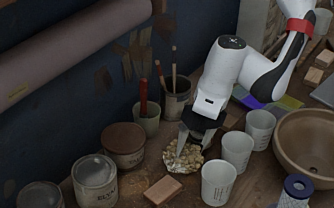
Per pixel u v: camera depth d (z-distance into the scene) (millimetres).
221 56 1008
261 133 1228
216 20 1675
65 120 1144
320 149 1259
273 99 1044
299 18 1014
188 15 1474
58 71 829
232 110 1426
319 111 1243
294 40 1015
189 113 1098
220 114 1125
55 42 812
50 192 1016
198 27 1572
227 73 1021
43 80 802
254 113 1288
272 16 1526
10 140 994
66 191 1142
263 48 1581
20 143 1028
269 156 1267
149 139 1309
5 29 852
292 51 1017
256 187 1174
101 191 1046
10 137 990
